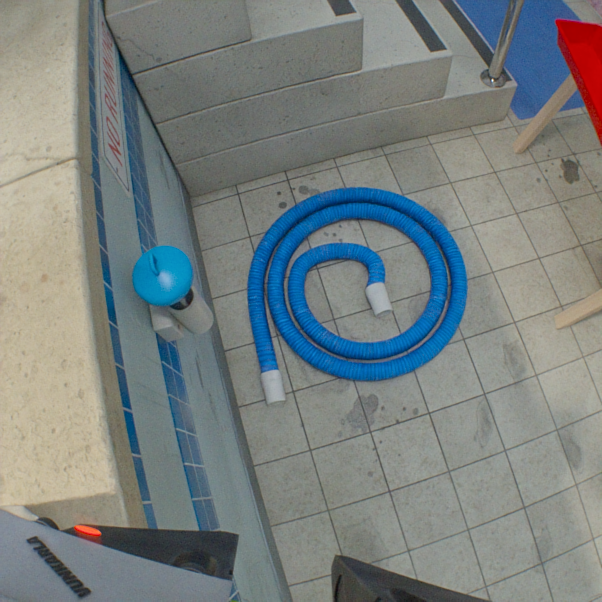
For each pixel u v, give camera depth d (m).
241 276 1.345
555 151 1.445
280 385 1.195
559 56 1.595
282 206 1.414
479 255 1.331
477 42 1.402
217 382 1.071
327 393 1.223
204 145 1.245
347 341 1.225
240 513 0.872
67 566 0.062
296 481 1.153
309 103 1.212
